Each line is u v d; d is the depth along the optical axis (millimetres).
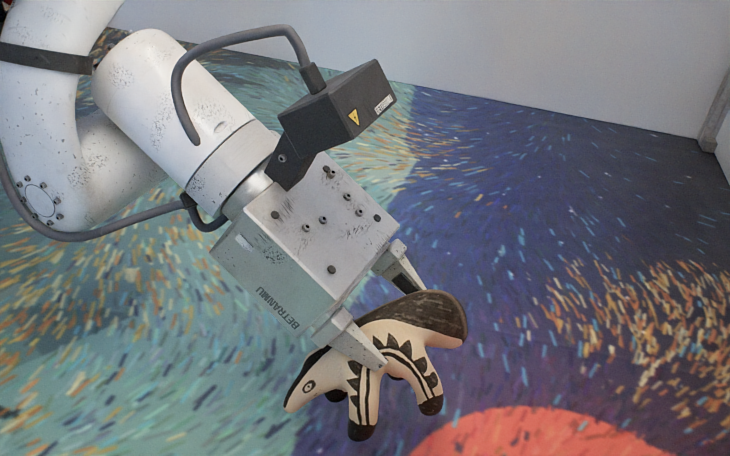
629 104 1120
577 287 788
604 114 1136
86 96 1008
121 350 638
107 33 1192
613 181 989
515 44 1100
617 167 1024
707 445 629
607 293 786
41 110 475
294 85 1115
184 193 542
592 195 952
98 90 504
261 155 502
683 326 756
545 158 1020
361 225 528
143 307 684
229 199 509
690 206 960
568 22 1067
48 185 503
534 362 687
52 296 682
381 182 916
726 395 681
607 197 952
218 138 496
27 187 515
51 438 557
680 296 797
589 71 1102
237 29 1172
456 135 1044
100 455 550
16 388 591
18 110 480
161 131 498
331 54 1166
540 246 843
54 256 728
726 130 1069
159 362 632
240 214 479
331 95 422
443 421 616
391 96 472
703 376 698
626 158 1049
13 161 509
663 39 1055
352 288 517
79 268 718
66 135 482
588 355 703
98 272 717
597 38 1072
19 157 502
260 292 509
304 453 573
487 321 726
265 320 690
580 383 671
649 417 647
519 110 1138
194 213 550
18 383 596
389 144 999
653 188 987
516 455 596
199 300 701
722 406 669
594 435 623
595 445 614
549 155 1028
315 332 499
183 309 689
